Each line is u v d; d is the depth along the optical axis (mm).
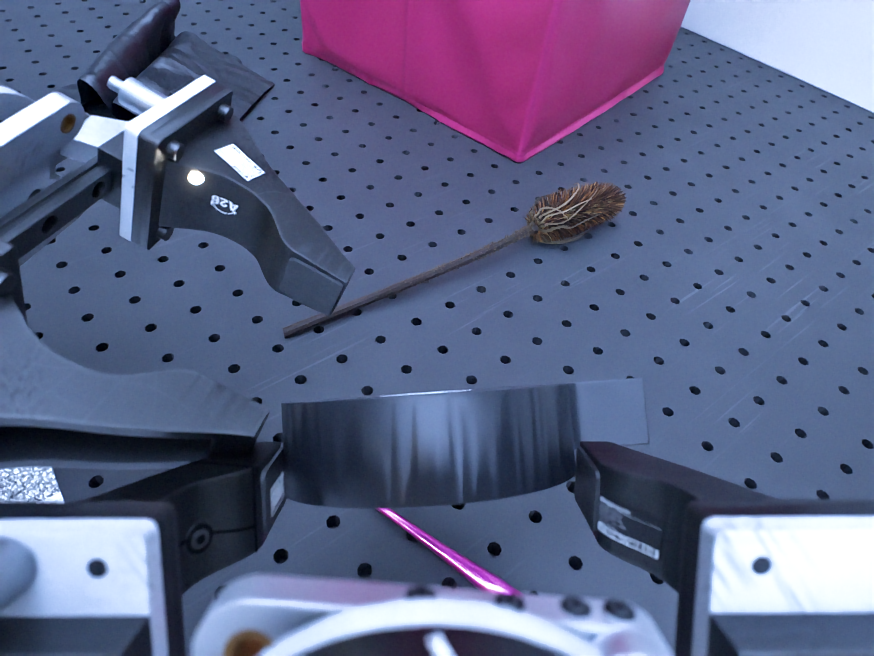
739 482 280
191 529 123
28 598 81
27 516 84
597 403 212
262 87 493
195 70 463
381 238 386
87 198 167
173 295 329
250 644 67
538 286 362
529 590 237
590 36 421
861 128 556
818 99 593
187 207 185
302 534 244
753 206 446
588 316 348
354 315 339
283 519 247
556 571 243
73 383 122
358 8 480
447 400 128
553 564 245
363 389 299
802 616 82
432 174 436
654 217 424
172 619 89
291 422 145
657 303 361
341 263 182
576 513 261
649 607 236
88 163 168
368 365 307
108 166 170
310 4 513
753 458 290
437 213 408
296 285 183
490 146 466
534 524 256
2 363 117
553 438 141
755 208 444
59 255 342
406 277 356
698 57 640
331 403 134
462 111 467
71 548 80
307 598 63
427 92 481
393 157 447
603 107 526
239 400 139
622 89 541
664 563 126
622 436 211
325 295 183
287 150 440
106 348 305
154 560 83
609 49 464
